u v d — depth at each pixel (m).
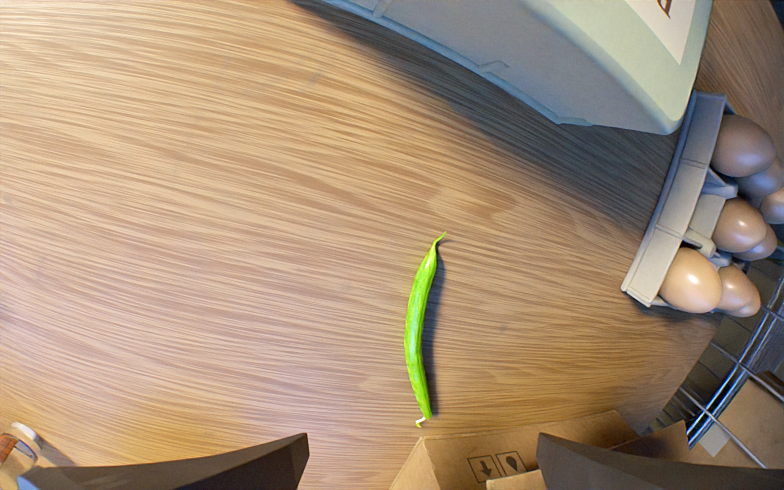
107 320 0.131
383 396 0.185
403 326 0.167
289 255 0.140
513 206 0.155
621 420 0.260
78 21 0.083
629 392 0.271
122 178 0.112
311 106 0.120
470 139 0.138
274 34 0.107
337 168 0.131
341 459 0.203
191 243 0.128
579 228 0.170
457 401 0.202
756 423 0.269
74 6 0.080
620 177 0.164
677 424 0.196
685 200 0.160
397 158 0.135
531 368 0.207
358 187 0.136
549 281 0.179
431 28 0.102
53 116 0.093
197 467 0.057
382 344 0.169
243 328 0.149
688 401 0.892
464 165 0.142
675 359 0.279
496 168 0.146
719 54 0.149
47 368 0.131
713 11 0.136
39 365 0.129
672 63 0.071
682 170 0.163
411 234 0.149
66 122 0.096
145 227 0.121
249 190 0.126
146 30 0.094
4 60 0.075
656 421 0.741
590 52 0.067
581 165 0.155
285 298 0.147
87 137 0.101
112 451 0.163
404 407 0.192
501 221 0.157
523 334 0.191
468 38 0.093
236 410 0.167
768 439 0.239
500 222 0.157
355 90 0.121
